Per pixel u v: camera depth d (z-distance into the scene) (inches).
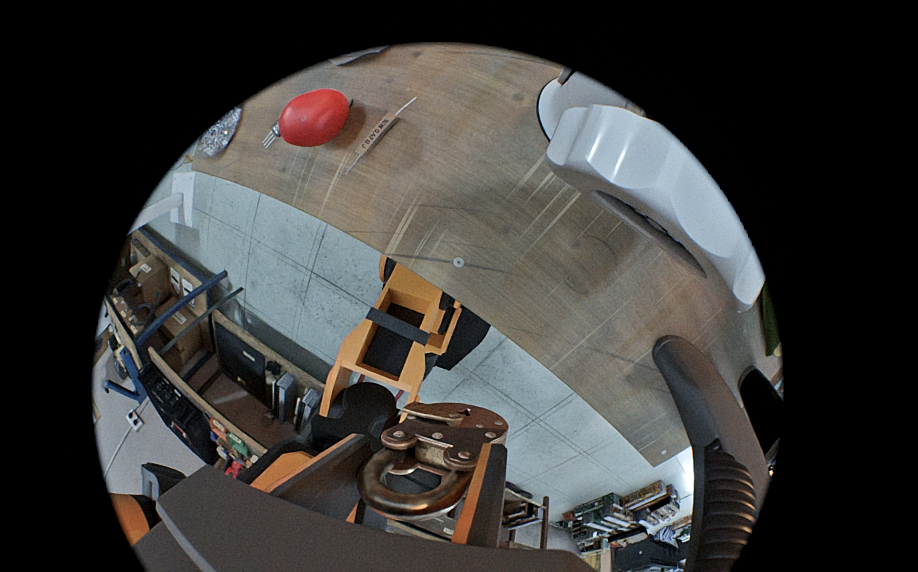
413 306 19.82
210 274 51.44
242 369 56.24
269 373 54.75
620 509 70.68
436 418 4.91
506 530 87.99
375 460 3.90
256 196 35.43
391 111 5.34
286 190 7.89
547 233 7.52
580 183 2.30
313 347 61.19
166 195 31.08
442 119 5.43
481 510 2.21
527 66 3.04
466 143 5.97
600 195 2.60
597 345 9.79
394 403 19.36
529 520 77.44
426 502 3.12
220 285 53.58
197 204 35.63
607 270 7.65
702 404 5.56
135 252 35.14
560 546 95.93
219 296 56.47
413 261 9.47
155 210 25.27
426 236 8.67
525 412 58.83
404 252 9.28
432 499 3.16
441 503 3.17
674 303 7.30
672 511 62.25
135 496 5.73
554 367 11.13
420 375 17.86
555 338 10.18
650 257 6.64
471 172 6.70
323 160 6.91
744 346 6.42
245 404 64.50
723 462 3.84
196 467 46.77
